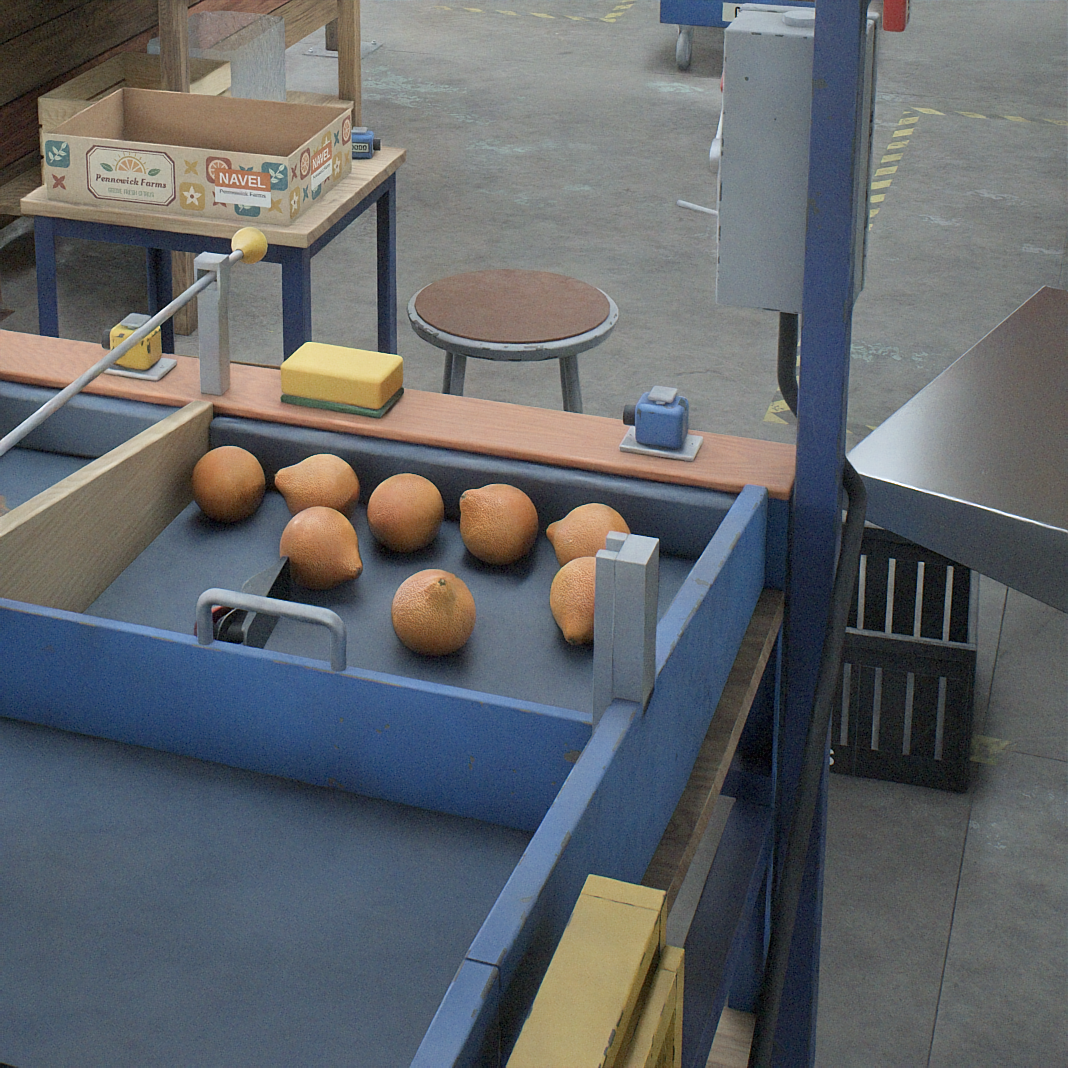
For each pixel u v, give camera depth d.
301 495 2.026
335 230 3.414
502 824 1.570
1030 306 2.519
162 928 1.437
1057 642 3.574
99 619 1.671
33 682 1.700
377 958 1.408
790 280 1.940
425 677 1.801
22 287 5.242
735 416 4.457
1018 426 2.201
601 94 6.823
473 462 2.048
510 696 1.771
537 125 6.504
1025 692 3.428
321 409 2.137
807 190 1.873
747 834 1.991
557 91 6.865
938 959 2.813
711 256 5.381
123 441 2.187
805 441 1.929
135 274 5.318
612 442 2.053
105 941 1.420
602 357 4.769
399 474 2.014
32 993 1.362
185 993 1.365
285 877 1.502
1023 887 2.954
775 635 1.939
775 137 1.913
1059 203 5.734
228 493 2.043
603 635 1.485
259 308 5.085
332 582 1.925
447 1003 1.143
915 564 3.469
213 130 3.614
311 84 6.989
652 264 5.332
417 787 1.589
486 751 1.560
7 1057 1.298
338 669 1.591
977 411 2.238
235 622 1.836
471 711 1.556
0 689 1.714
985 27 7.583
